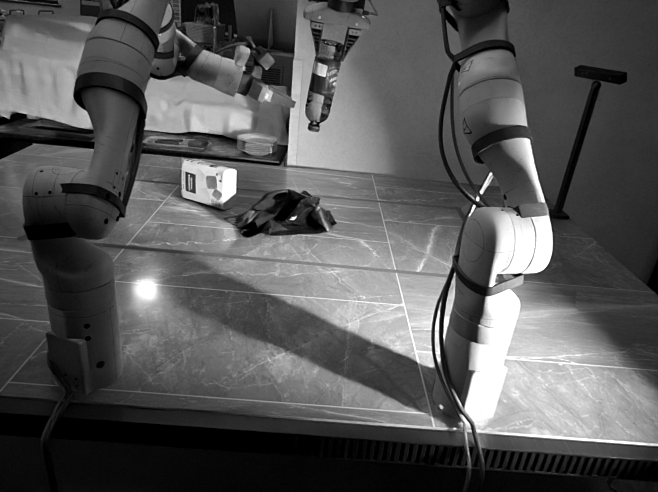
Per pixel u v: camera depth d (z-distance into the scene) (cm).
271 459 132.9
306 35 183.8
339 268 121.4
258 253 124.6
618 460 75.8
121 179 70.0
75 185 64.3
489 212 67.6
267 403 78.2
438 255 133.4
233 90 114.4
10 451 127.6
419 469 134.5
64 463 125.9
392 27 181.3
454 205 171.0
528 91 188.2
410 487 129.1
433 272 124.2
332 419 76.6
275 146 215.7
